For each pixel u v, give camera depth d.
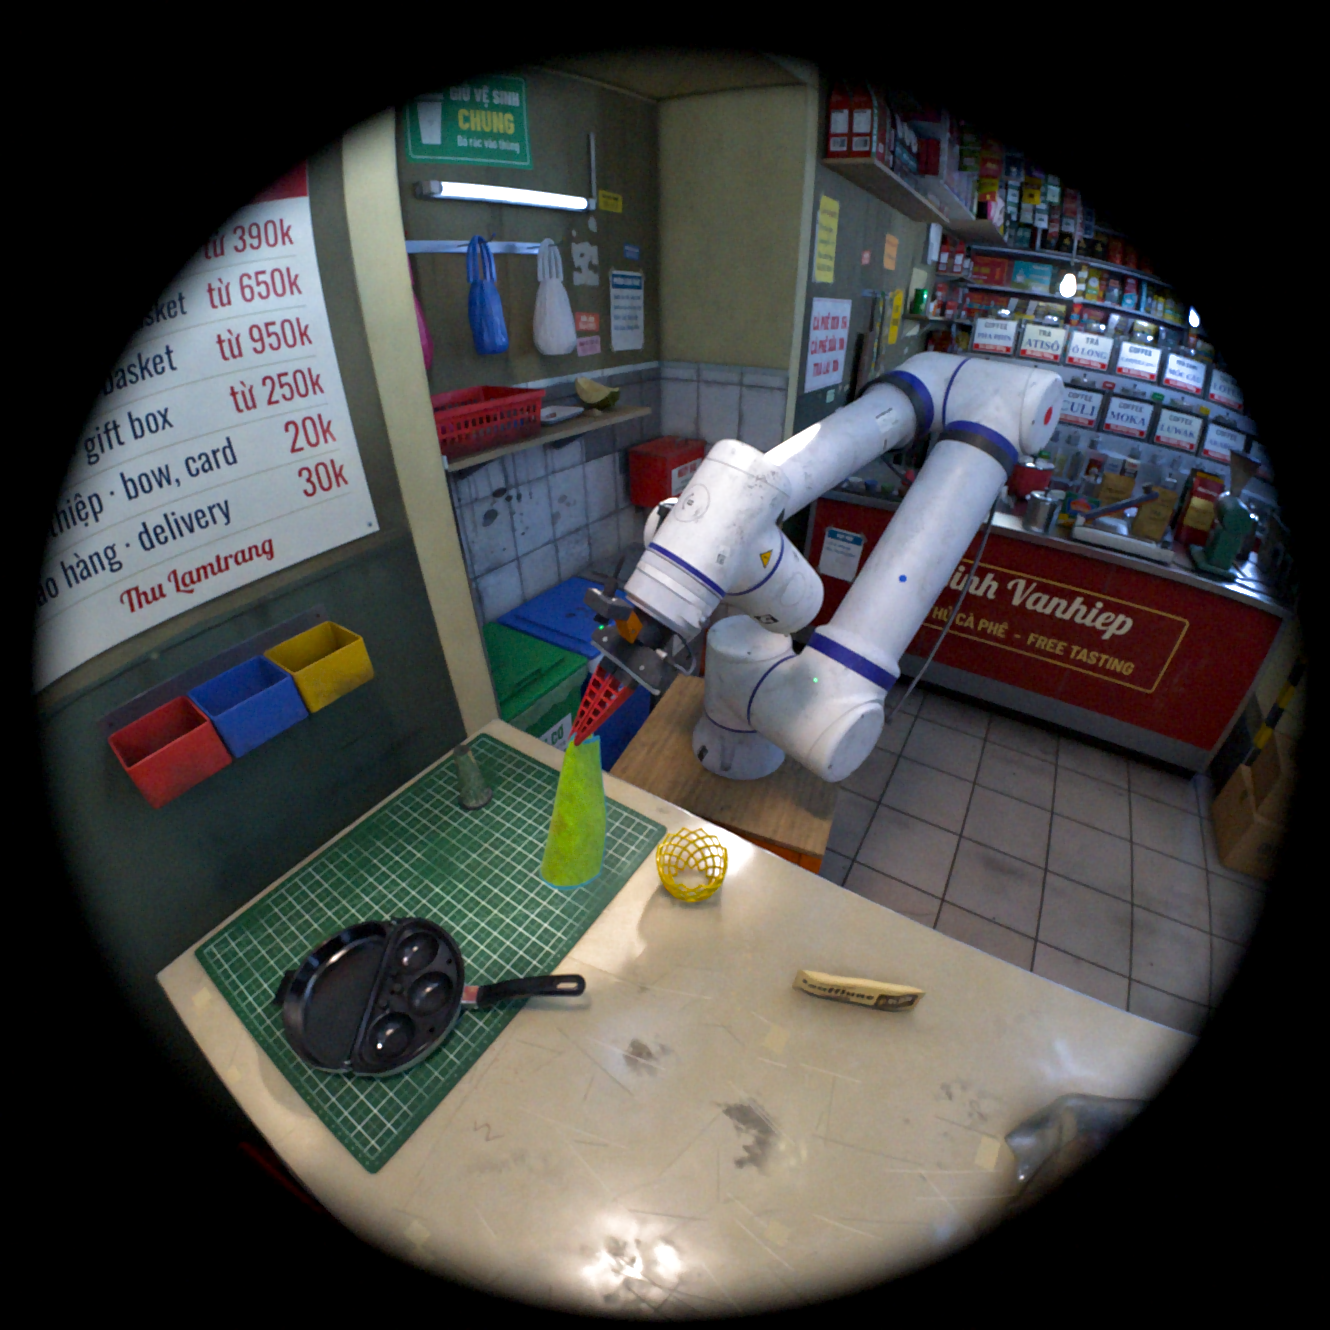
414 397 0.875
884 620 0.863
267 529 0.743
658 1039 0.655
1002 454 0.813
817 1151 0.550
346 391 0.777
